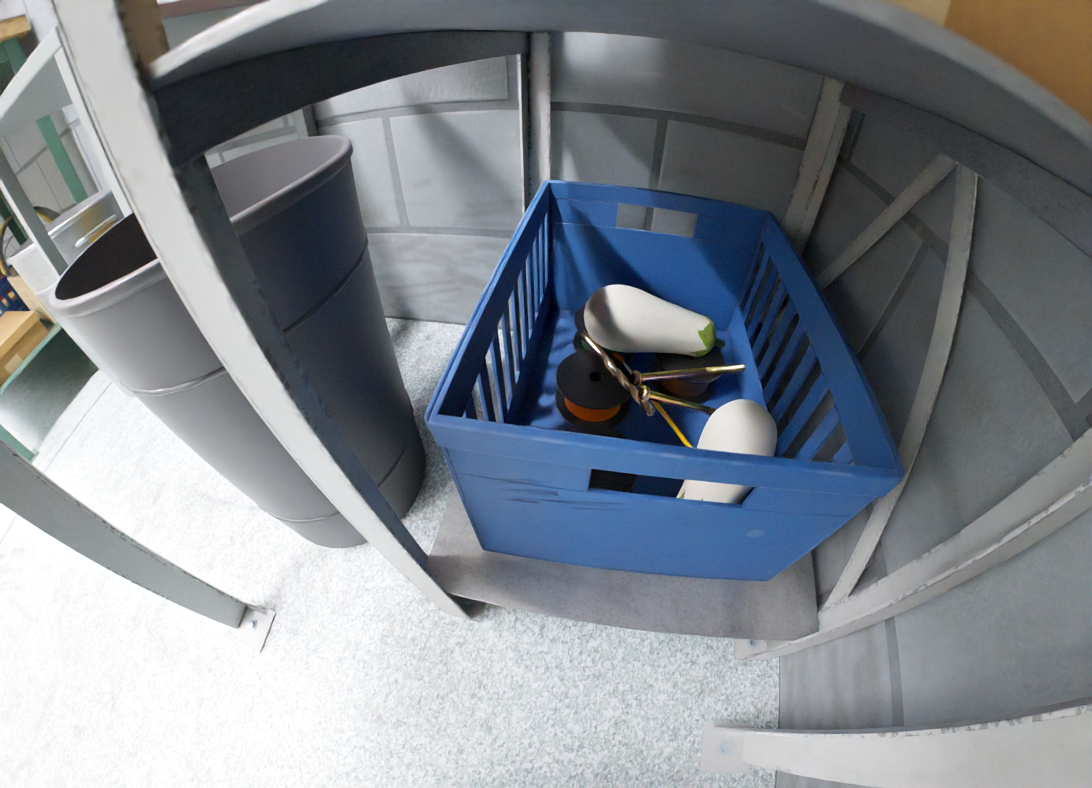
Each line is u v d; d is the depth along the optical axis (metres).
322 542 0.445
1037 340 0.136
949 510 0.199
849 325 0.369
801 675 0.327
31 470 0.132
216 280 0.088
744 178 0.458
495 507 0.280
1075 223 0.092
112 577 0.380
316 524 0.399
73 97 0.144
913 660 0.191
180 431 0.246
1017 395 0.151
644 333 0.423
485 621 0.423
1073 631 0.083
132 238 0.247
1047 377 0.129
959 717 0.132
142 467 0.517
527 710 0.360
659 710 0.358
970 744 0.096
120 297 0.143
